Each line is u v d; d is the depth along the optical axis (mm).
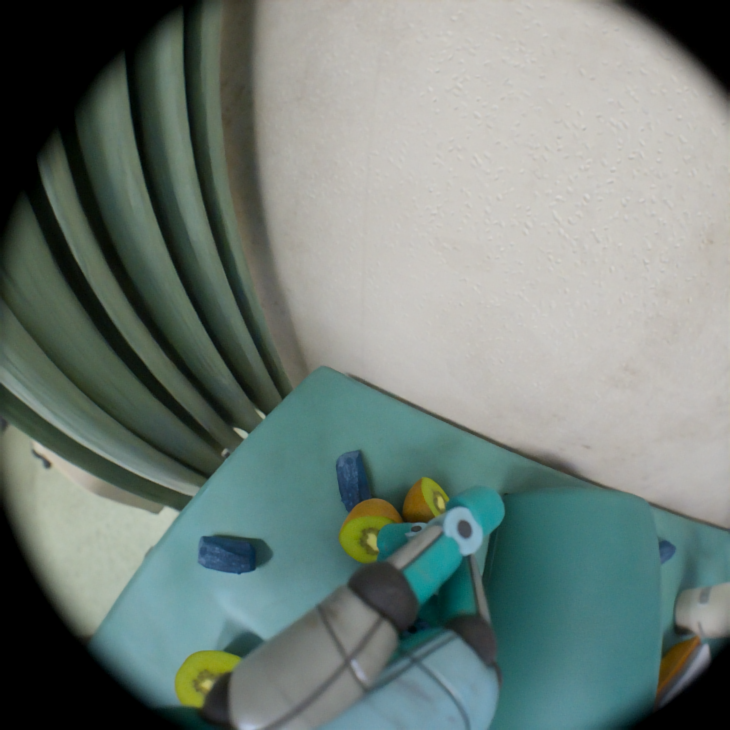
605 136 69
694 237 71
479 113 94
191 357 202
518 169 110
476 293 185
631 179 78
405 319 240
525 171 109
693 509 197
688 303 97
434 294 204
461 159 120
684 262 85
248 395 414
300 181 174
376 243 193
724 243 57
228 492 157
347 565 140
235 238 186
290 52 80
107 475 131
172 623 64
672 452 172
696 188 53
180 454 211
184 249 151
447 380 274
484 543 164
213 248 165
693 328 102
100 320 125
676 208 70
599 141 74
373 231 186
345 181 162
